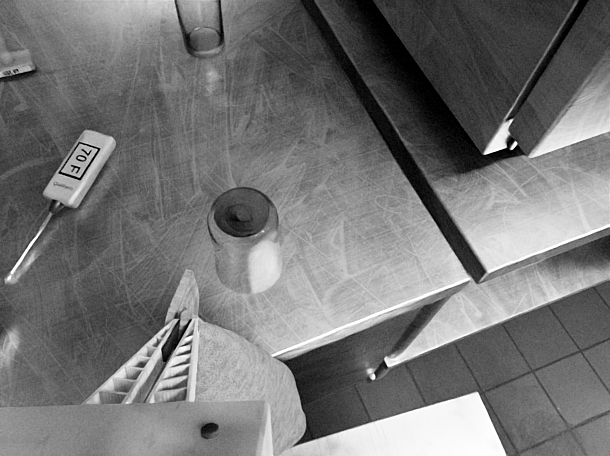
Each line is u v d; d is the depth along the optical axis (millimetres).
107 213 616
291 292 572
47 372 525
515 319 1503
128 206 622
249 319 556
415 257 597
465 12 571
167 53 749
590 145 683
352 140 679
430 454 665
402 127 692
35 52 742
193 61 742
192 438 163
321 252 597
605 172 662
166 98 707
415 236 611
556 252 632
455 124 696
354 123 693
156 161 655
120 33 766
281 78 731
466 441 674
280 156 664
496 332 1482
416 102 714
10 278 567
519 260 599
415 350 1199
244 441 160
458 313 1245
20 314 554
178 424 170
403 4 684
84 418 176
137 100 704
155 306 561
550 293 1277
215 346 331
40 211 616
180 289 300
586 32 440
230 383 371
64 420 176
